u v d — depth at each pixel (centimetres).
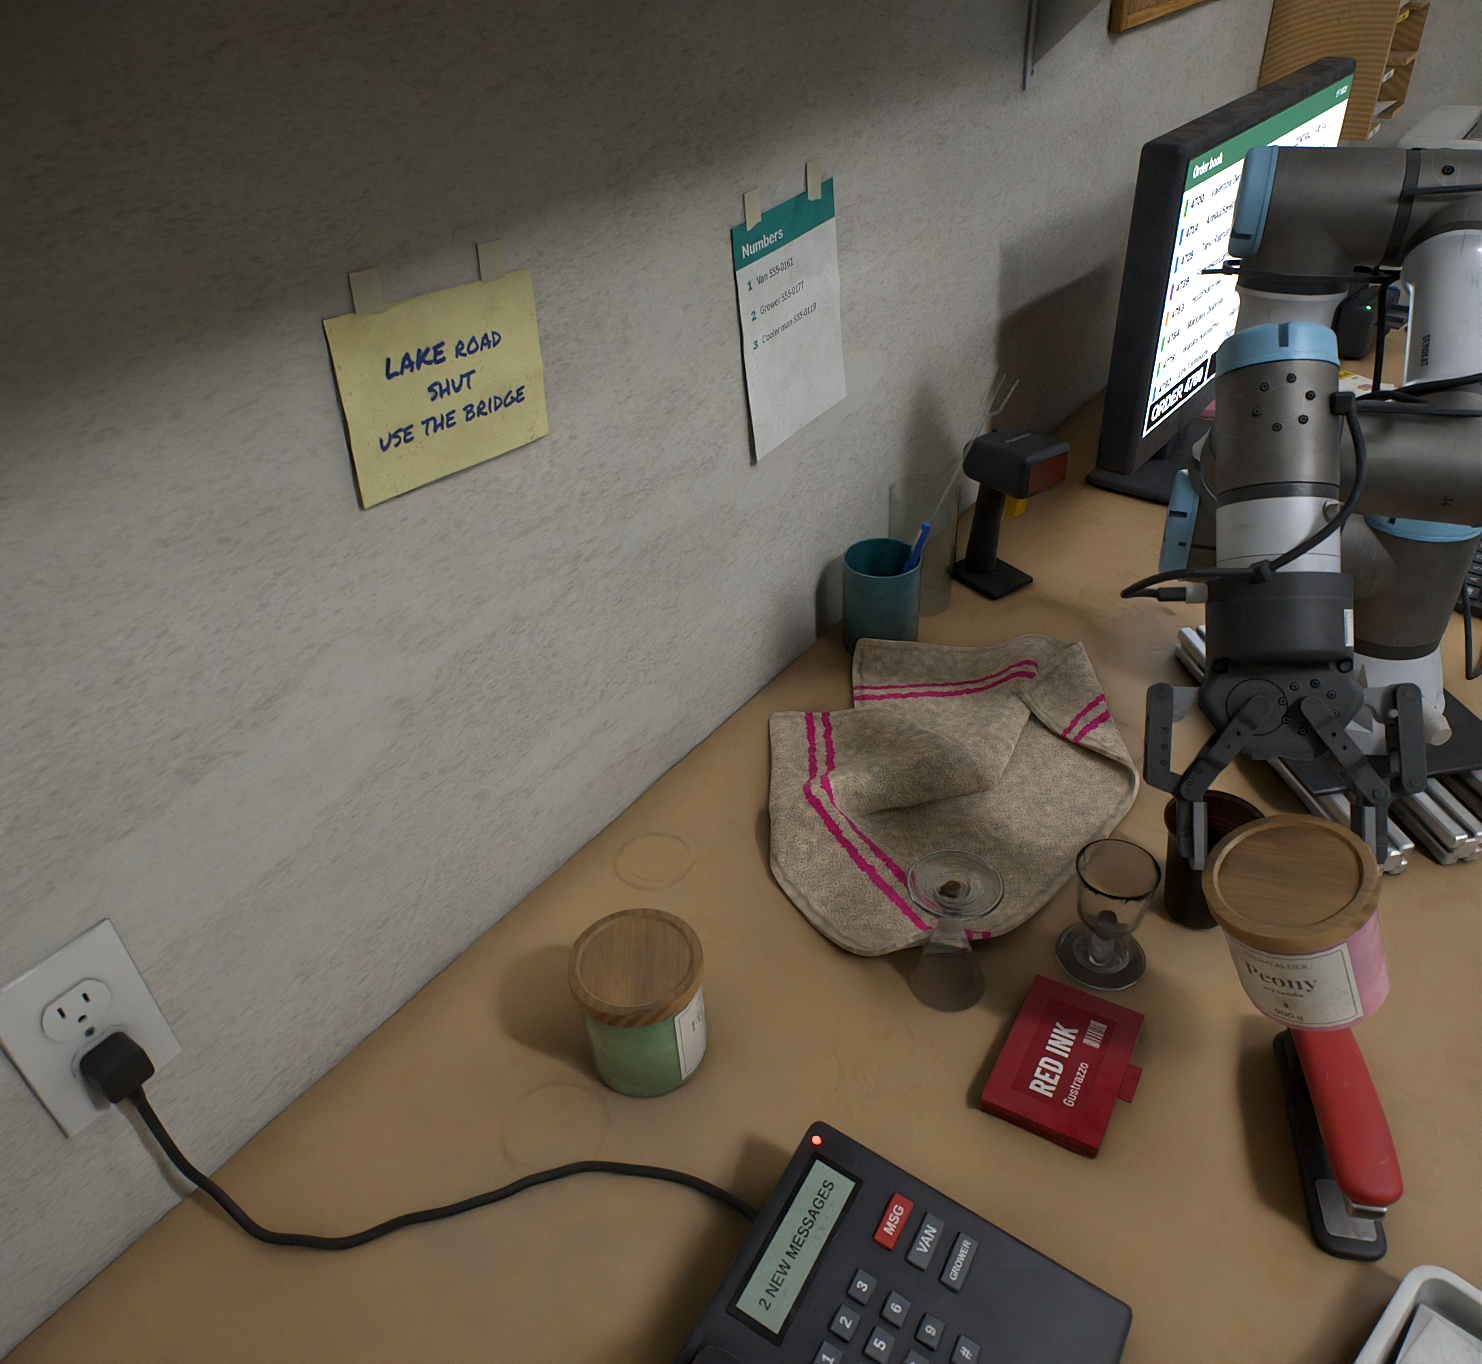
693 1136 71.5
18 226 46.6
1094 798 93.7
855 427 108.9
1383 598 85.8
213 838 63.9
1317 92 123.9
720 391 89.4
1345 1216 64.4
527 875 88.9
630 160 73.5
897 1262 59.9
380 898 76.4
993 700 102.9
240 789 64.3
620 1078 72.9
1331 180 75.7
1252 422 61.8
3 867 54.6
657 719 96.9
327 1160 71.5
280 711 64.9
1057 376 148.3
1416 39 184.7
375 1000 79.2
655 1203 68.1
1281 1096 71.6
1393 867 85.2
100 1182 65.1
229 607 60.1
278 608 62.6
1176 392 121.2
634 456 83.3
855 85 91.1
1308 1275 62.7
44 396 49.4
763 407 93.9
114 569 54.4
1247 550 61.8
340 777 70.1
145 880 61.2
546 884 89.8
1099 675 108.0
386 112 58.4
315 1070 76.5
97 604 54.3
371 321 61.3
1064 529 130.9
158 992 64.2
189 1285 65.6
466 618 74.6
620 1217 67.5
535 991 81.3
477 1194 69.1
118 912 60.5
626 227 75.2
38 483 50.4
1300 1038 69.7
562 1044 77.6
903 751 96.1
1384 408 61.7
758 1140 71.0
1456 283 71.5
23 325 47.9
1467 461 65.7
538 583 79.2
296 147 55.1
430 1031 79.0
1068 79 122.7
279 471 59.9
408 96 59.1
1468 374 68.1
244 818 65.2
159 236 51.2
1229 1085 72.4
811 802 89.8
